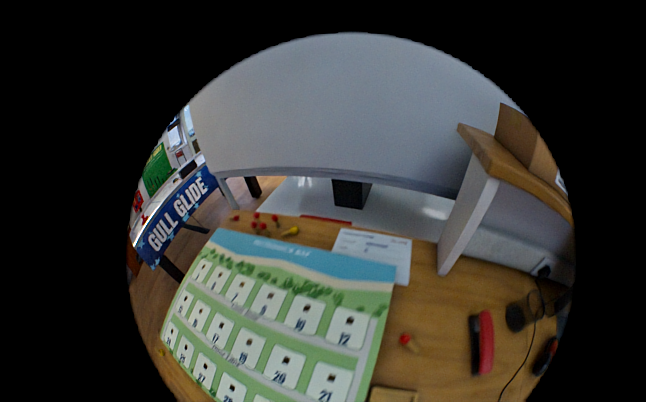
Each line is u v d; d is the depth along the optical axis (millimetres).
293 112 521
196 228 1740
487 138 251
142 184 1262
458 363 307
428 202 1399
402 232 1209
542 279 391
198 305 375
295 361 310
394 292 418
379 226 1248
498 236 364
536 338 287
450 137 454
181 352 289
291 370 299
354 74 367
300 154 678
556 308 242
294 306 379
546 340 268
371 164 640
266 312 370
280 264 444
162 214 788
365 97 432
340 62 333
